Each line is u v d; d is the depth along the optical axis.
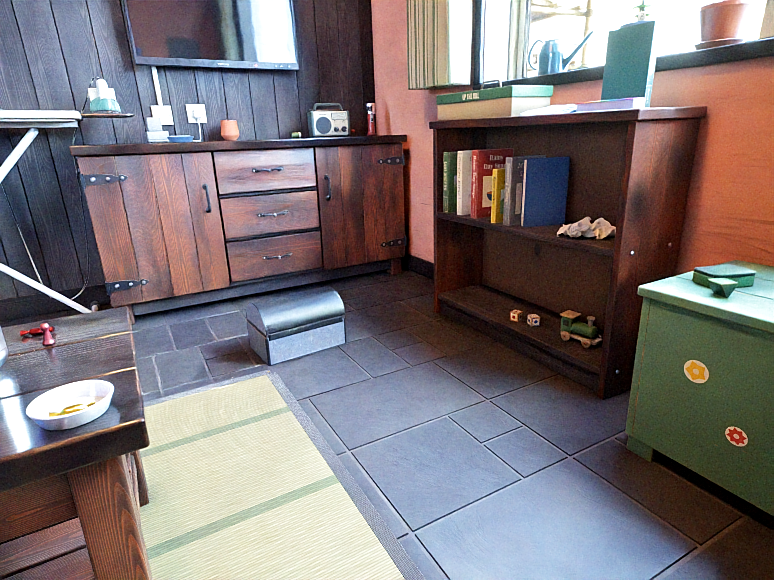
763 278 1.085
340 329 1.800
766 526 0.964
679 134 1.256
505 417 1.335
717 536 0.947
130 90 2.199
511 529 0.968
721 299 0.969
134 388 0.683
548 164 1.565
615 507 1.016
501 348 1.748
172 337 1.955
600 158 1.549
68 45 2.058
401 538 0.958
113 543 0.659
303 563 0.903
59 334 0.883
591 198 1.604
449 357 1.693
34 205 2.137
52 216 2.178
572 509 1.013
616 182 1.515
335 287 2.500
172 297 2.152
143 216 1.975
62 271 2.249
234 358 1.744
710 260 1.340
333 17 2.549
